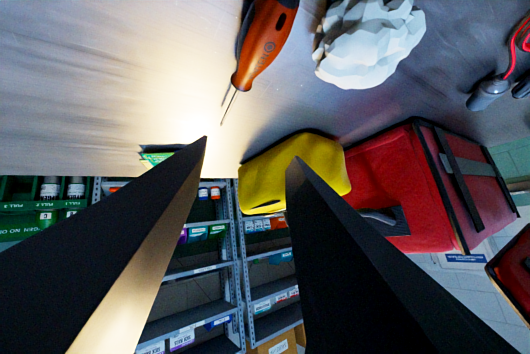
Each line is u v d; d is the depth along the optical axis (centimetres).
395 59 12.5
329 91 21.0
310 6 12.5
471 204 29.1
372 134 34.3
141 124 21.5
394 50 11.8
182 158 5.2
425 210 27.7
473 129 39.9
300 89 20.0
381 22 10.8
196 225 165.1
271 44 11.7
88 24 11.6
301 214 6.6
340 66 12.4
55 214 142.9
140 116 20.2
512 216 44.9
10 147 21.9
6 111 16.9
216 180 225.3
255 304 177.4
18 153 23.3
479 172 38.4
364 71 12.6
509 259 24.5
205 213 212.5
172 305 173.2
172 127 23.0
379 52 11.4
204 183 179.8
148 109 19.4
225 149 31.0
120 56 13.7
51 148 23.3
